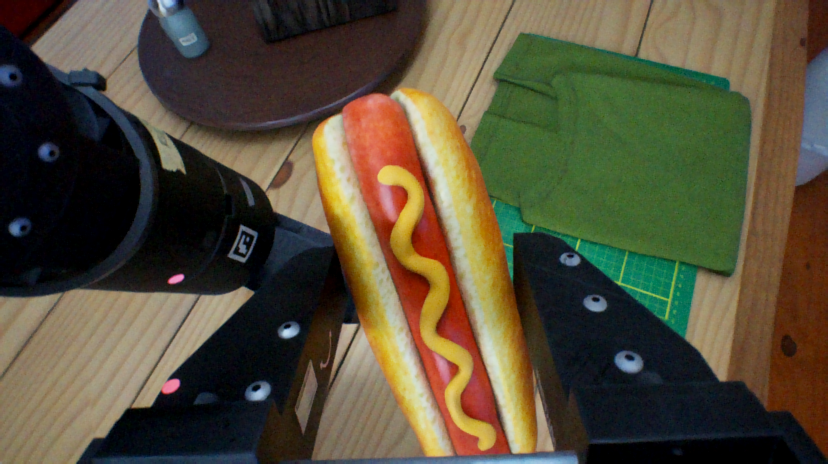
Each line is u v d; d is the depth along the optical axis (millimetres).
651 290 458
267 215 194
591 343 110
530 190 512
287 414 104
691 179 496
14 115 85
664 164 508
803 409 1065
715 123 522
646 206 487
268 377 111
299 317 129
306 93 568
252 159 577
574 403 90
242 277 189
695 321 443
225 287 188
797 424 86
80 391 465
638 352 106
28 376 476
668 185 496
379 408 433
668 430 81
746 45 591
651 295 455
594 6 645
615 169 510
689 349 105
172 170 138
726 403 85
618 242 475
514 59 604
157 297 504
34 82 87
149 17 661
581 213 490
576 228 483
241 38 623
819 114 1088
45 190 96
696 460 83
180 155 146
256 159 576
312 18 596
